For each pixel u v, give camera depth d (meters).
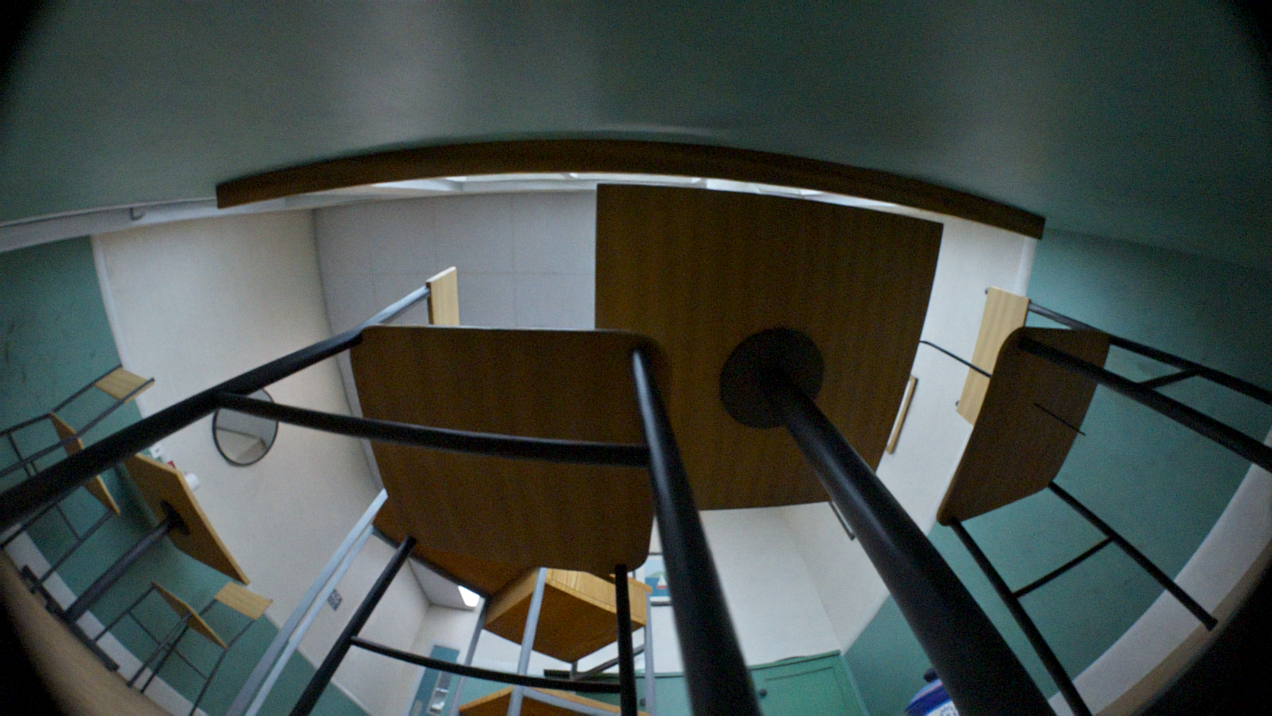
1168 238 0.328
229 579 1.320
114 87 0.088
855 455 0.420
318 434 2.396
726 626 0.100
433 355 0.379
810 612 1.881
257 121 0.259
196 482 0.954
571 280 2.530
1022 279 0.883
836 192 0.620
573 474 0.435
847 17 0.150
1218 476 0.246
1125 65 0.079
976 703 0.139
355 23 0.147
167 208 0.948
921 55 0.167
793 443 0.755
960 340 1.179
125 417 0.871
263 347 1.870
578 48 0.229
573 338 0.377
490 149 0.583
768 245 0.616
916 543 0.277
